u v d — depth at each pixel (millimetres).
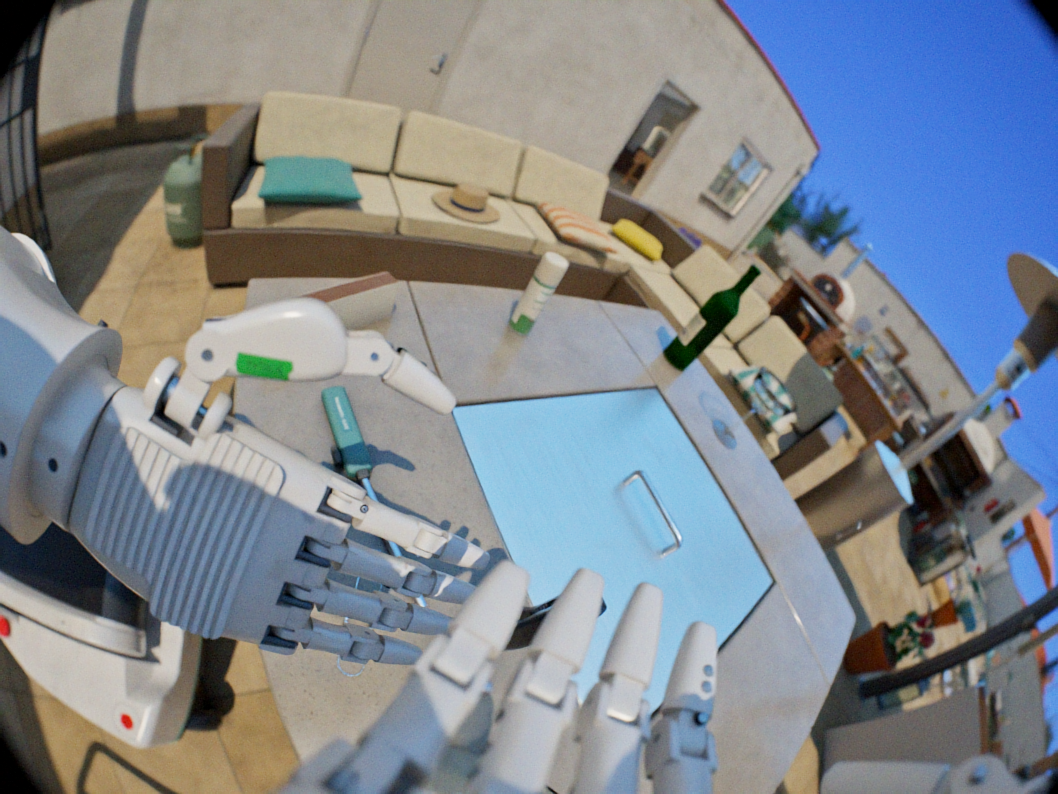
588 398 620
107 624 221
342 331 98
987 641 716
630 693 72
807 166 5302
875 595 2060
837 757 902
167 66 1029
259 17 1228
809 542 671
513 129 3287
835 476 1620
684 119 3944
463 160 1658
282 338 86
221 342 77
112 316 790
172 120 1446
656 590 100
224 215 928
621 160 8433
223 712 462
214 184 816
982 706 507
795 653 453
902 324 4382
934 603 2821
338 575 283
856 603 1856
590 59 2807
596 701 69
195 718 342
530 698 62
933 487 3971
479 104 2902
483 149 1681
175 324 959
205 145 690
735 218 5880
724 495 637
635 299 2222
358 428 367
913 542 3432
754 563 556
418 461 397
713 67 3162
